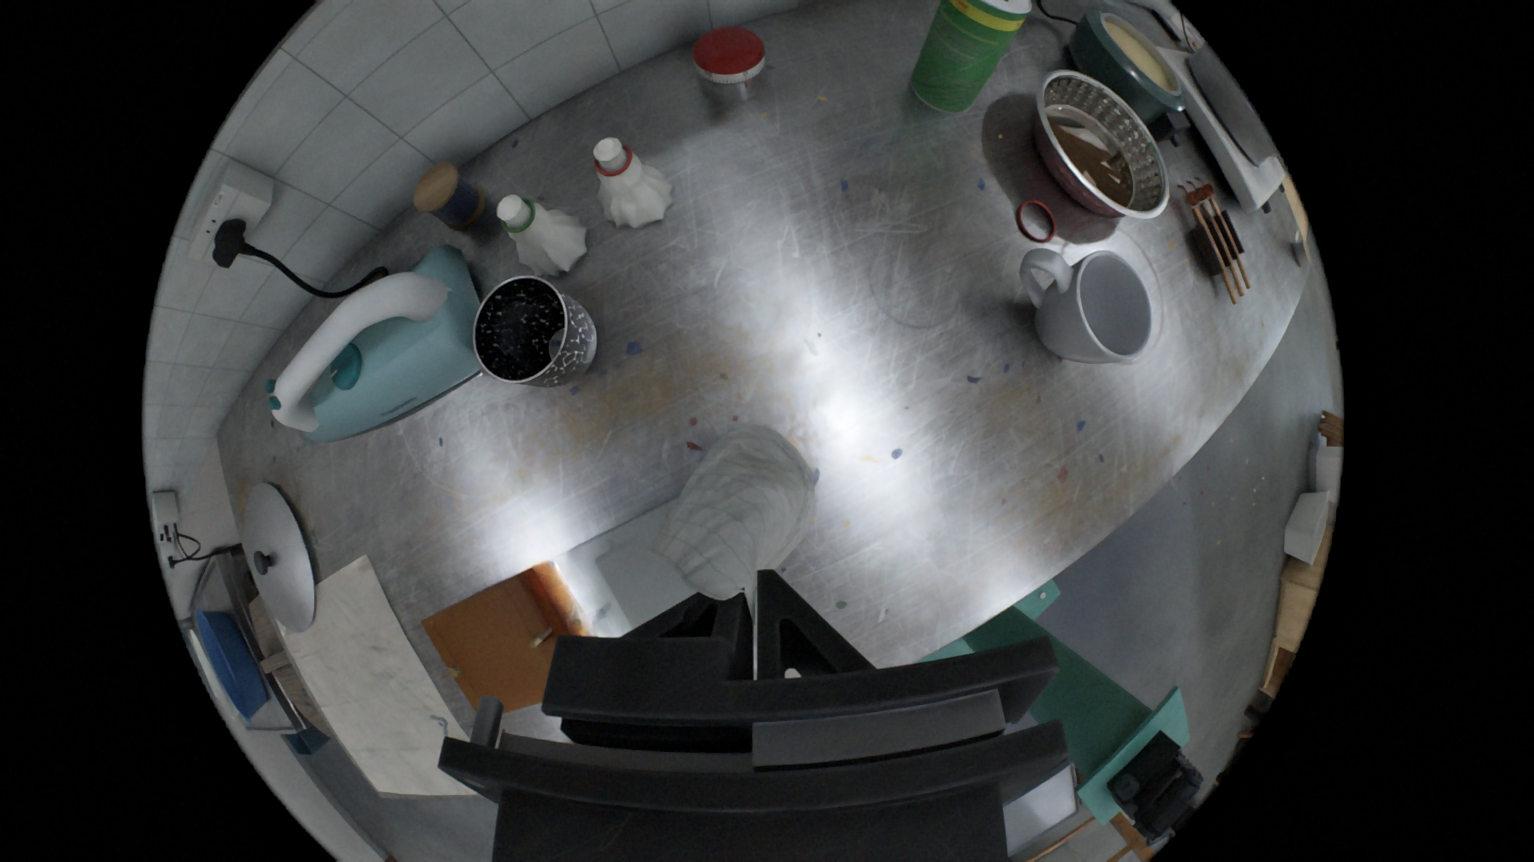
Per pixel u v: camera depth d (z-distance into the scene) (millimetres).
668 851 57
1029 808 1179
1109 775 377
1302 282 382
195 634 638
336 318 293
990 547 416
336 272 445
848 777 62
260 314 382
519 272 435
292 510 448
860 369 422
